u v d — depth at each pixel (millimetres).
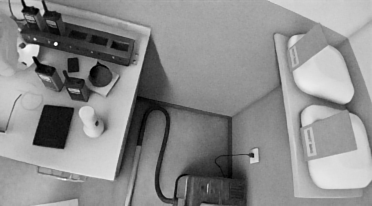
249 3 689
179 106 1557
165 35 881
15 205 1002
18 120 578
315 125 518
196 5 724
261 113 1259
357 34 707
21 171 1097
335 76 638
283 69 680
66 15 799
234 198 1048
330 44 803
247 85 1182
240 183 1093
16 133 560
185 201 1041
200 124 1598
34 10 606
